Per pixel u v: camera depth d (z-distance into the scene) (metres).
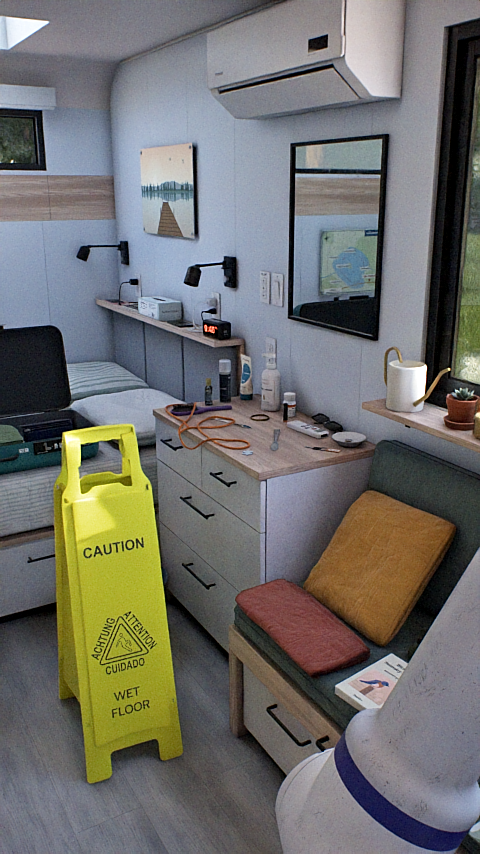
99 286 4.054
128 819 1.959
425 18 1.922
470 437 1.854
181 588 2.798
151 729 2.133
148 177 3.507
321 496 2.269
